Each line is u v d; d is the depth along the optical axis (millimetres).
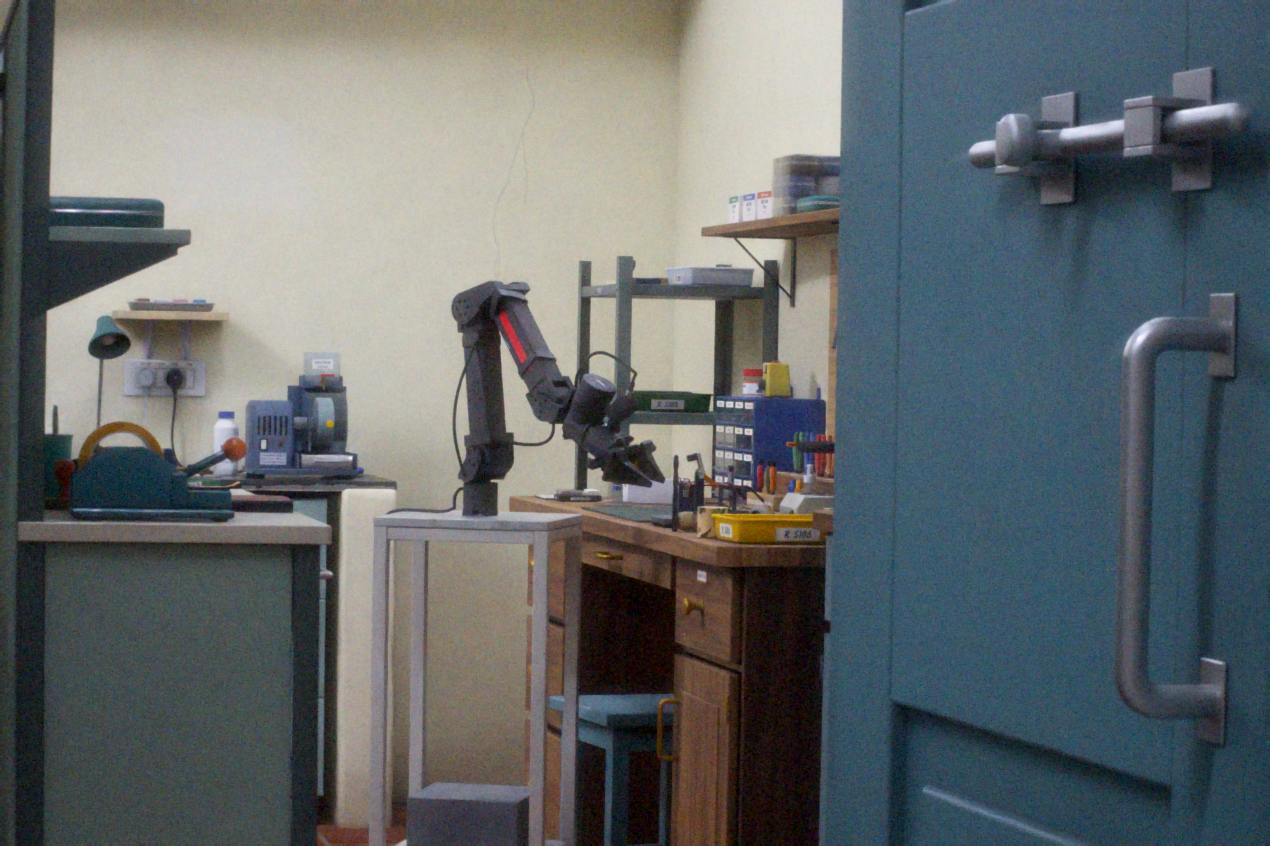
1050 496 1408
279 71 7920
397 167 7989
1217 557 1240
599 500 6795
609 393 5603
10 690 3675
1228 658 1229
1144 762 1305
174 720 3719
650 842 6662
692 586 5575
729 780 5329
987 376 1484
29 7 3660
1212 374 1243
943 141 1543
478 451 5765
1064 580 1391
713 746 5404
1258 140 1209
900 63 1603
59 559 3686
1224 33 1238
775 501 6423
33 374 3671
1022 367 1442
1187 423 1269
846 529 1674
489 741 8072
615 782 6012
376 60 7971
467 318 5779
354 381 7979
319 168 7947
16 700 3675
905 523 1589
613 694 6638
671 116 8135
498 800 5721
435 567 8033
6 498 3755
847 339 1676
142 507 3761
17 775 3677
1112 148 1305
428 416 8020
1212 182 1247
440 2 8002
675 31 8132
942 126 1545
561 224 8081
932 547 1551
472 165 8029
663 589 6656
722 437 7099
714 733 5399
